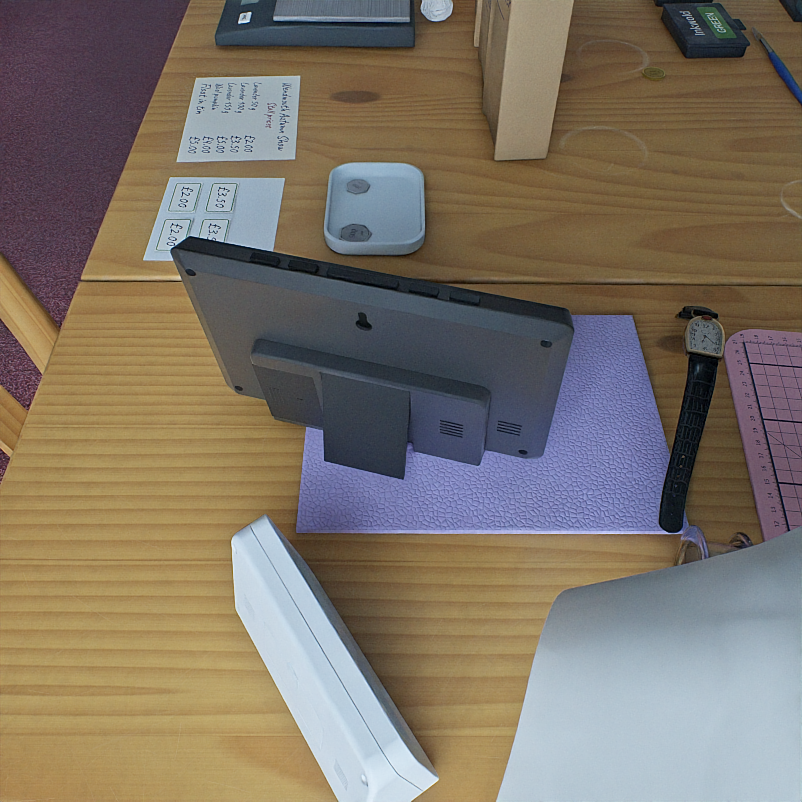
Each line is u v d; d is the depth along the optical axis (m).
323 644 0.334
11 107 2.149
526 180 0.680
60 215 1.845
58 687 0.397
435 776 0.353
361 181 0.667
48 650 0.409
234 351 0.460
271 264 0.386
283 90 0.772
